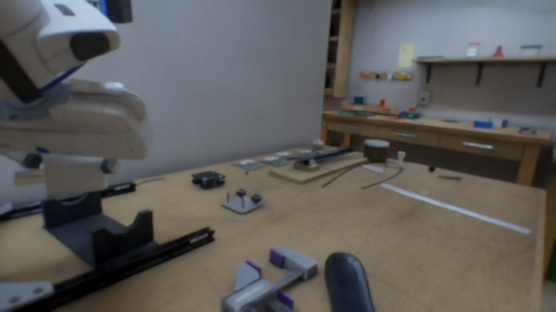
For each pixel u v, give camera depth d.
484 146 1.920
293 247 0.479
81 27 0.240
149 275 0.394
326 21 1.256
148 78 0.752
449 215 0.633
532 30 2.150
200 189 0.714
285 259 0.419
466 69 2.453
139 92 0.743
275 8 1.027
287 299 0.340
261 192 0.714
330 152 0.966
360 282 0.362
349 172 0.918
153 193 0.675
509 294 0.391
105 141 0.294
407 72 2.753
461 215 0.636
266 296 0.333
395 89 2.864
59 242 0.461
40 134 0.285
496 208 0.685
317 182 0.808
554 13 2.062
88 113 0.264
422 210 0.653
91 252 0.400
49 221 0.487
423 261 0.457
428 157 2.745
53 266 0.403
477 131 1.946
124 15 0.321
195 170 0.862
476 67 2.405
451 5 2.463
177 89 0.816
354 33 3.067
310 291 0.378
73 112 0.263
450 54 2.515
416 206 0.674
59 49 0.231
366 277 0.376
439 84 2.602
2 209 0.509
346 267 0.387
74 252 0.437
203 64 0.861
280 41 1.076
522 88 2.230
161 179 0.771
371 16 2.925
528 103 2.219
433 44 2.592
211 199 0.657
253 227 0.539
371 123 2.463
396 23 2.775
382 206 0.664
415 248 0.494
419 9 2.629
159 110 0.790
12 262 0.407
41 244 0.453
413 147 2.823
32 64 0.219
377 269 0.431
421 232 0.551
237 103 0.983
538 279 0.426
